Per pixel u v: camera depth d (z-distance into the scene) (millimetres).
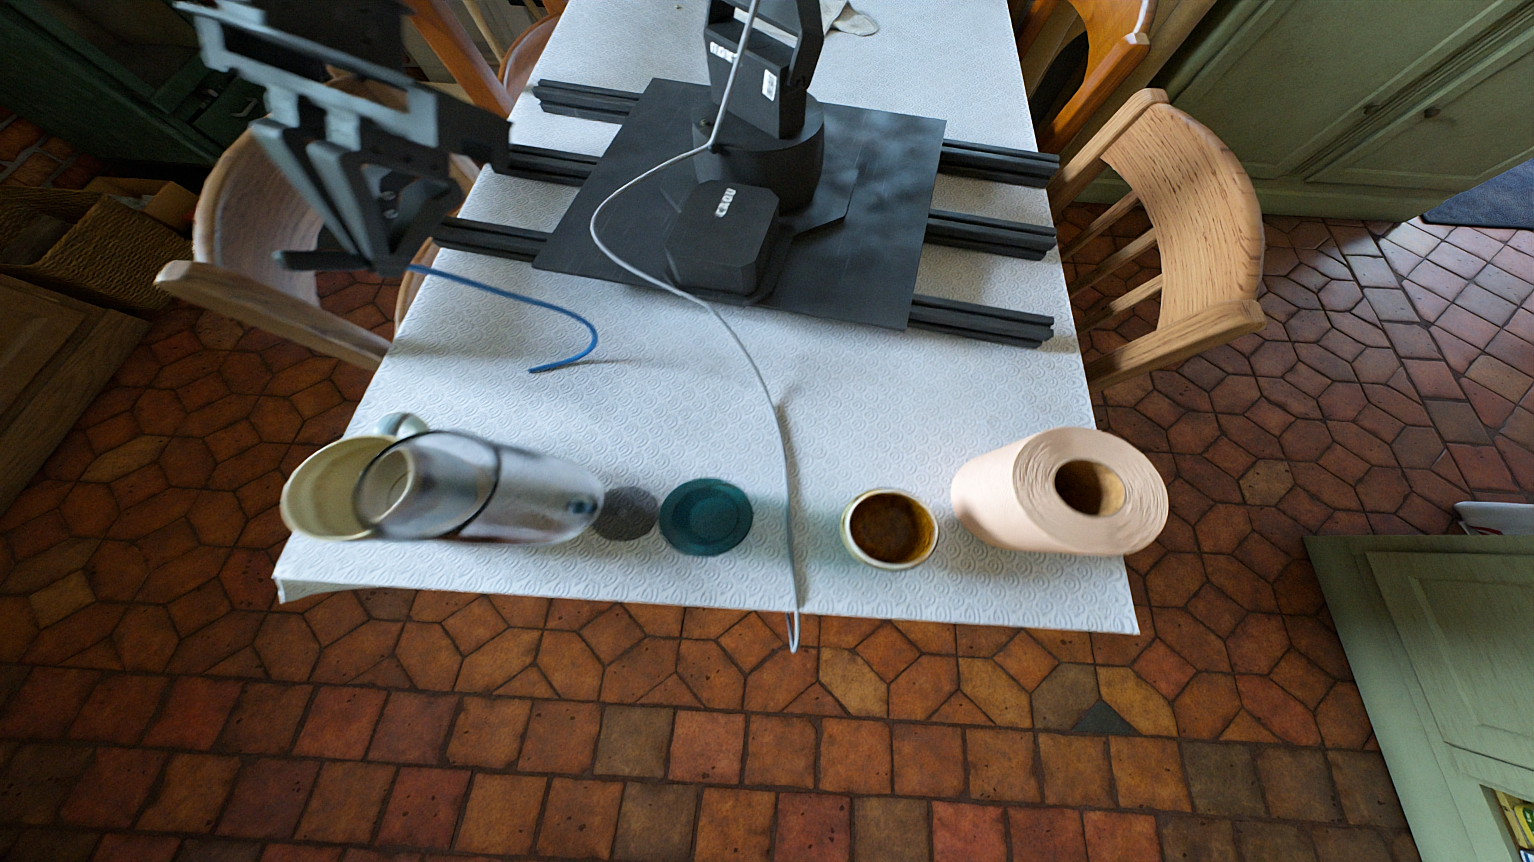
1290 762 932
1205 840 877
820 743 926
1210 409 1258
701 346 424
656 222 435
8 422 1060
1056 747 931
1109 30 557
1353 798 909
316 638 980
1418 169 1359
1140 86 1176
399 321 488
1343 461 1205
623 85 579
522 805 872
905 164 477
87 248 1147
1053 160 496
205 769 882
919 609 336
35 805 854
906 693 963
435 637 984
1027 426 399
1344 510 1153
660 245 423
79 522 1061
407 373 404
